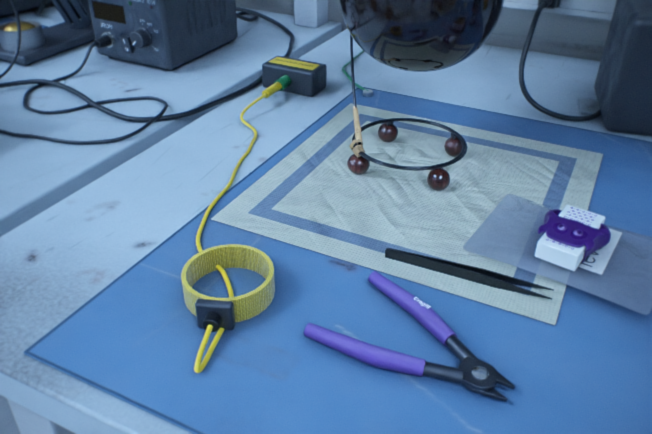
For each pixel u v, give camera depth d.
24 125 0.658
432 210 0.519
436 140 0.630
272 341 0.390
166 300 0.422
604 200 0.537
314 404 0.349
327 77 0.786
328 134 0.640
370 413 0.344
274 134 0.646
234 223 0.500
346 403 0.350
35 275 0.447
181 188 0.552
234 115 0.685
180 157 0.601
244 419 0.340
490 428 0.337
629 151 0.615
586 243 0.430
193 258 0.431
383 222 0.503
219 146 0.621
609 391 0.359
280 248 0.474
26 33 0.806
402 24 0.457
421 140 0.630
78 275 0.447
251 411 0.345
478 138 0.635
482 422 0.340
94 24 0.806
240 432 0.333
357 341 0.374
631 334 0.399
